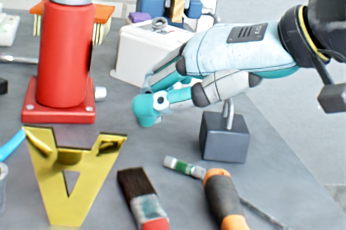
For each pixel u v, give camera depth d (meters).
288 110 1.707
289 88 1.686
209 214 0.499
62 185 0.438
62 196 0.441
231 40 0.461
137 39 0.803
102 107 0.710
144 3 1.120
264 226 0.493
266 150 0.656
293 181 0.588
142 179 0.516
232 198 0.485
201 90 0.456
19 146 0.570
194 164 0.592
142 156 0.591
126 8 1.456
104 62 0.901
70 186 0.509
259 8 1.579
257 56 0.440
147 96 0.473
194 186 0.545
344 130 1.798
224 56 0.450
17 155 0.551
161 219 0.456
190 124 0.699
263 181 0.578
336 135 1.793
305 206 0.540
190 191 0.534
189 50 0.473
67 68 0.633
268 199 0.542
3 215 0.449
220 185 0.502
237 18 1.565
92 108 0.662
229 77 0.446
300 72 1.682
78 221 0.448
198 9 1.161
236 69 0.447
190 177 0.562
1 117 0.633
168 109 0.468
